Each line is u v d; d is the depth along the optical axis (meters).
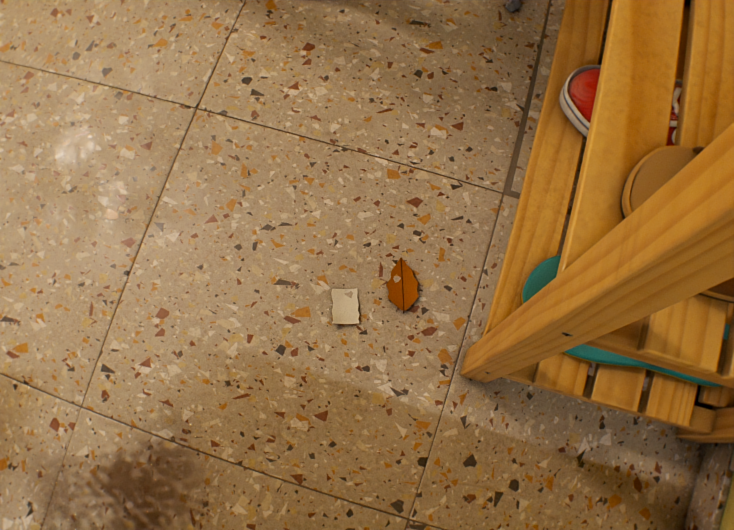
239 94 0.857
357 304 0.784
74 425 0.757
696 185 0.210
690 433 0.702
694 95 0.427
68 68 0.875
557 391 0.665
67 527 0.726
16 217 0.823
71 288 0.798
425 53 0.867
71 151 0.844
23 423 0.757
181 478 0.740
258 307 0.788
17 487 0.738
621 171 0.414
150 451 0.748
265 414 0.757
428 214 0.812
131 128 0.849
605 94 0.427
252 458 0.745
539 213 0.700
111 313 0.790
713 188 0.194
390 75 0.860
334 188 0.823
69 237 0.814
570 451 0.739
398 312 0.784
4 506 0.732
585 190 0.411
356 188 0.822
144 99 0.859
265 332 0.781
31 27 0.895
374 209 0.815
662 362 0.409
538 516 0.722
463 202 0.815
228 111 0.851
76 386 0.768
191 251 0.807
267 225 0.813
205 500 0.734
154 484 0.738
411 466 0.740
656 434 0.741
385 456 0.743
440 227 0.808
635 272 0.257
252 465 0.743
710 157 0.203
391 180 0.824
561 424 0.747
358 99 0.852
